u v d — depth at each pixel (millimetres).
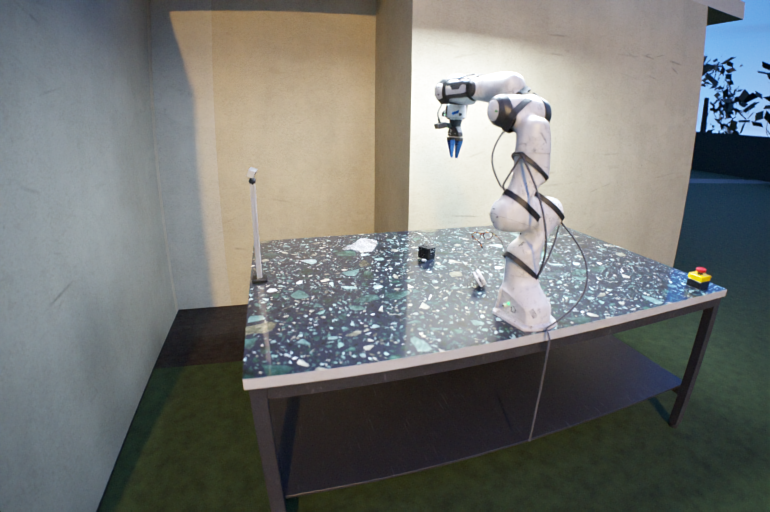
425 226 2383
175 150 2580
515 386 1700
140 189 2166
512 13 2177
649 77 2583
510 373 1798
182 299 2860
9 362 896
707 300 1424
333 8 2620
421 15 2041
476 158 2360
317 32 2637
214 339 2492
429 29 2075
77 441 1182
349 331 1183
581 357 1905
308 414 1521
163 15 2319
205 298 2910
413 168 2266
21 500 834
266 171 2800
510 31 2204
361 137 2929
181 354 2296
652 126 2704
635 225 2903
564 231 2351
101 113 1613
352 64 2766
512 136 2389
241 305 2997
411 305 1362
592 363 1848
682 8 2517
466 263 1781
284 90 2685
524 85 1227
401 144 2372
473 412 1542
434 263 1778
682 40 2590
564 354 1939
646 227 2948
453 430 1443
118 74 1806
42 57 1109
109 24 1654
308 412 1533
